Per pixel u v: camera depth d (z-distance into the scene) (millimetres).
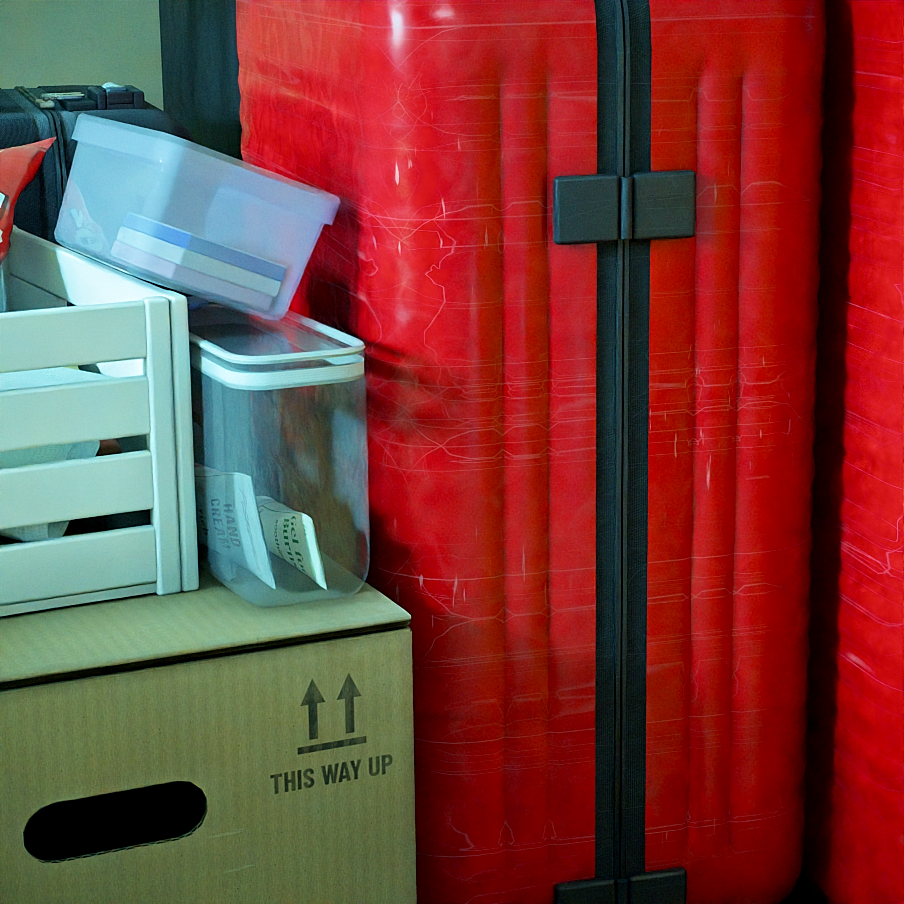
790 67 1183
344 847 1164
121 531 1167
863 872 1270
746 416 1222
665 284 1191
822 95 1215
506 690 1222
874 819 1255
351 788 1159
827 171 1249
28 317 1119
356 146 1194
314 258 1316
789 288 1213
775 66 1180
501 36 1137
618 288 1184
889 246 1180
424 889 1245
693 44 1165
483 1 1135
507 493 1195
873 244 1198
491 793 1232
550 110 1154
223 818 1132
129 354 1147
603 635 1230
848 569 1263
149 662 1104
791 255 1209
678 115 1171
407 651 1156
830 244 1251
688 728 1258
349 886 1171
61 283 1325
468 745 1222
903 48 1149
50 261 1339
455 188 1149
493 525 1196
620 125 1164
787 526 1247
